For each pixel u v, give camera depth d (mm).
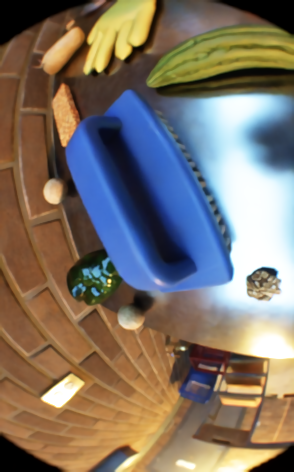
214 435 344
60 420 121
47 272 206
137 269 57
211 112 72
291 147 54
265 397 1076
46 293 200
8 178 134
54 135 174
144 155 73
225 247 75
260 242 91
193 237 77
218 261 74
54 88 134
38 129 152
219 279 77
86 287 153
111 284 149
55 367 179
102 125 58
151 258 56
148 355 481
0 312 121
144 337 454
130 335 391
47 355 174
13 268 152
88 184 55
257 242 92
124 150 78
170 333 194
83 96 116
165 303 171
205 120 77
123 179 86
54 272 216
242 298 114
